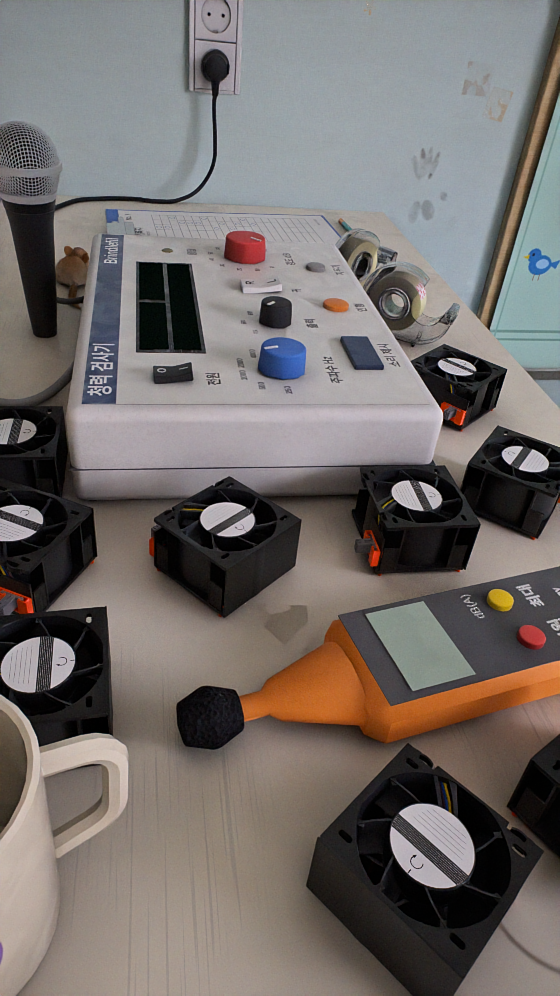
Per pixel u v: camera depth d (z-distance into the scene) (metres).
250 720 0.361
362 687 0.349
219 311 0.579
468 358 0.639
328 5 1.002
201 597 0.419
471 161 1.158
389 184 1.159
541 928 0.295
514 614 0.392
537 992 0.277
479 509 0.513
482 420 0.628
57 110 1.029
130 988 0.266
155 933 0.281
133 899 0.290
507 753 0.359
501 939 0.291
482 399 0.617
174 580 0.431
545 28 1.061
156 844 0.308
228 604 0.407
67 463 0.522
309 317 0.585
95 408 0.444
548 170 1.155
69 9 0.962
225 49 1.007
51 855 0.257
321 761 0.346
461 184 1.177
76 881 0.293
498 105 1.113
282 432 0.469
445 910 0.272
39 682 0.320
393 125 1.107
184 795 0.326
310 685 0.350
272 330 0.559
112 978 0.268
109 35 0.985
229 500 0.438
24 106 1.020
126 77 1.017
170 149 1.080
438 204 1.191
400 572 0.455
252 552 0.401
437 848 0.276
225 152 1.094
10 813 0.293
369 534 0.455
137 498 0.485
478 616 0.388
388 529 0.430
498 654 0.367
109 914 0.285
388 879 0.270
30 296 0.652
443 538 0.450
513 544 0.493
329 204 1.164
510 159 1.165
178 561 0.432
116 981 0.267
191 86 1.028
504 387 0.682
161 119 1.055
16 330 0.687
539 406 0.658
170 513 0.422
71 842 0.279
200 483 0.484
